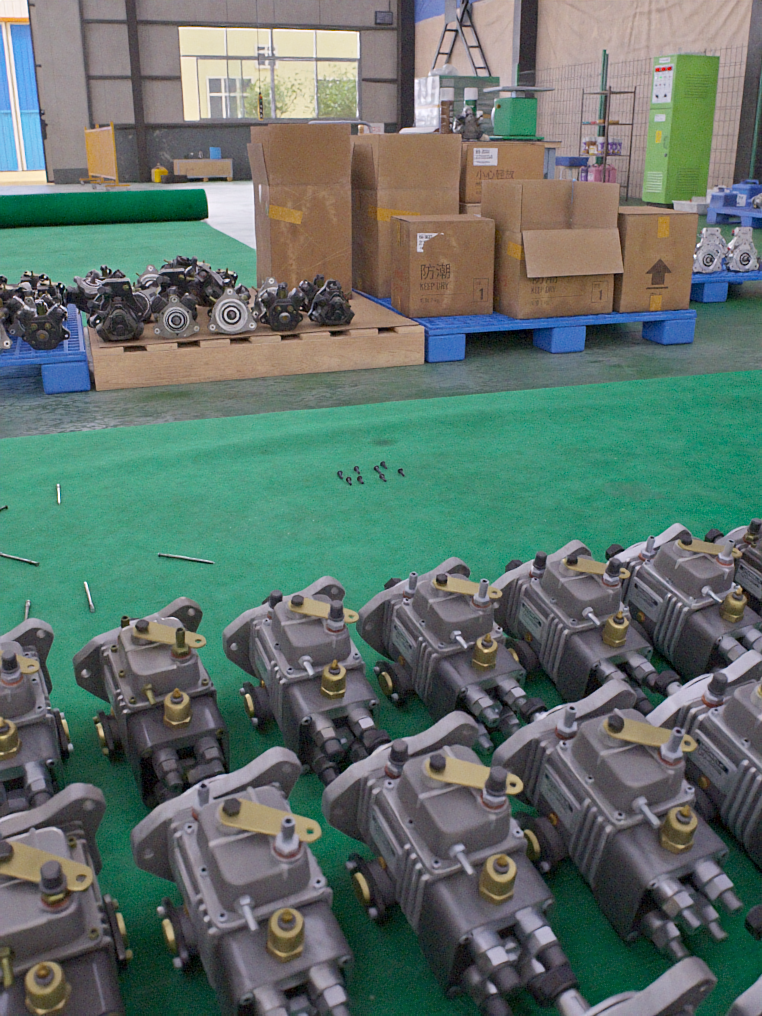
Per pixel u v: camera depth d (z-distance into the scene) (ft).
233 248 22.039
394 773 2.327
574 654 3.128
